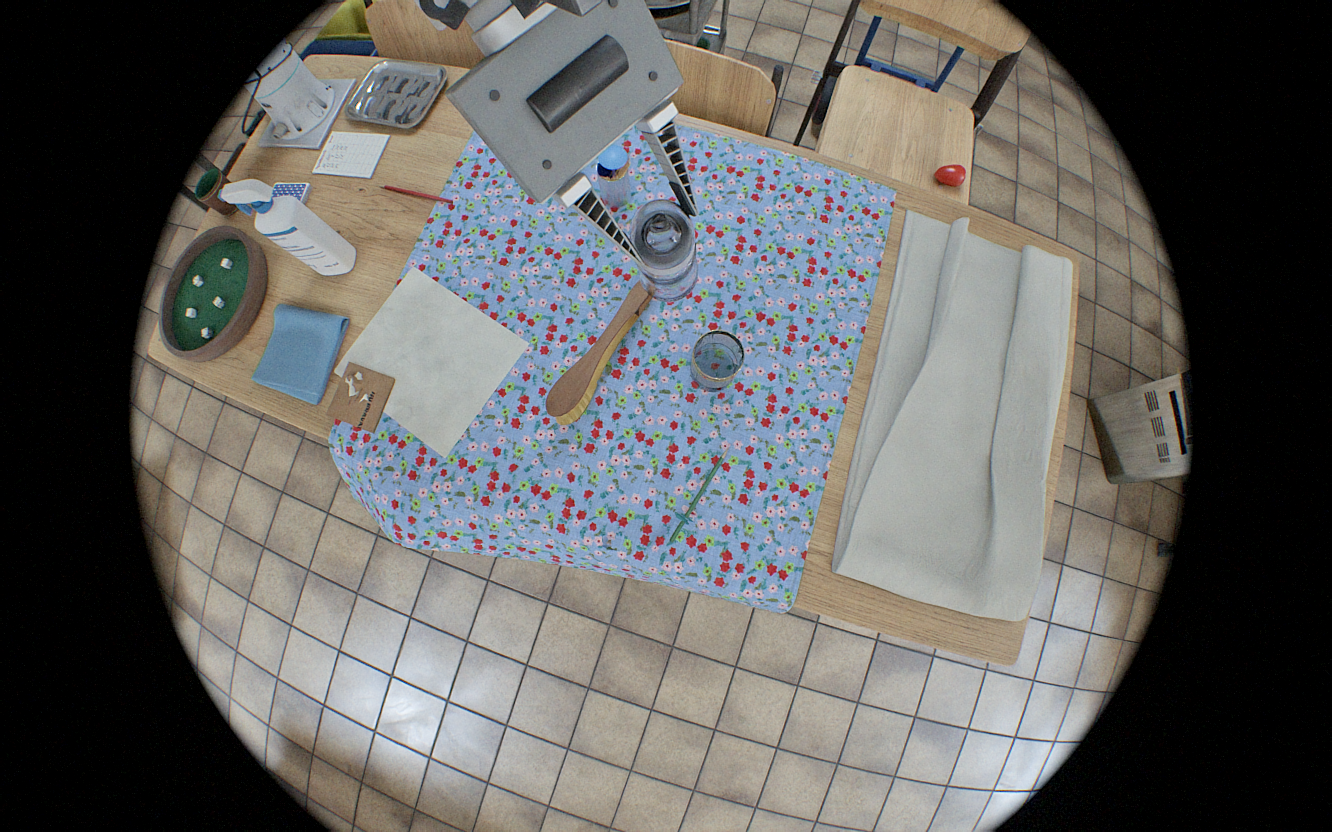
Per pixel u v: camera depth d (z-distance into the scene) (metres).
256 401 0.761
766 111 0.858
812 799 1.291
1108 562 1.406
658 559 0.712
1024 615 0.652
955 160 1.080
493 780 1.305
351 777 1.296
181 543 1.429
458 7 0.214
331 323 0.762
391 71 0.876
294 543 1.433
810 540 0.718
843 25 1.057
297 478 1.472
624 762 1.318
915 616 0.695
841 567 0.694
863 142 1.086
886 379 0.757
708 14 1.162
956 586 0.680
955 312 0.773
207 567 1.414
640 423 0.750
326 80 0.881
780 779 1.305
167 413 1.515
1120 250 1.621
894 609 0.698
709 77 0.848
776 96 0.836
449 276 0.798
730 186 0.826
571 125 0.297
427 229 0.815
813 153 0.841
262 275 0.785
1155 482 1.454
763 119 0.876
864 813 1.279
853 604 0.700
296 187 0.825
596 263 0.800
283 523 1.445
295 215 0.643
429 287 0.794
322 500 1.459
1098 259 1.611
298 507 1.454
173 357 0.779
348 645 1.376
